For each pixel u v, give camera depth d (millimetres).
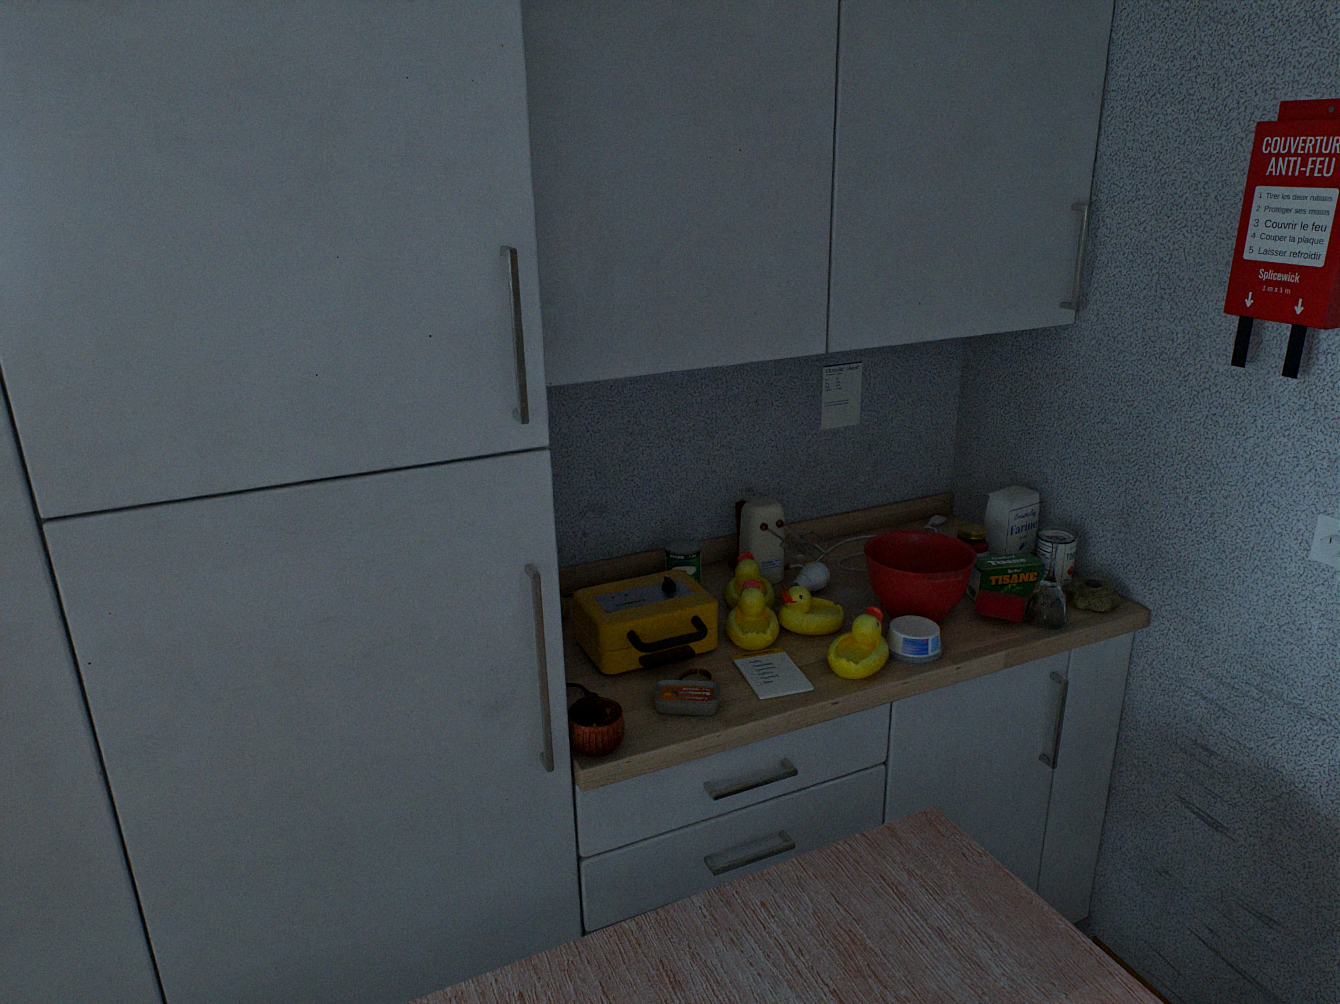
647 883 1620
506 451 1283
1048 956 1235
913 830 1464
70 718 1155
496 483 1289
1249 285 1577
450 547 1290
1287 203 1500
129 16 972
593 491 2005
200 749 1232
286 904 1351
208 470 1134
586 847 1542
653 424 2015
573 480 1978
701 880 1670
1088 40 1772
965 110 1708
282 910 1351
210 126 1030
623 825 1560
